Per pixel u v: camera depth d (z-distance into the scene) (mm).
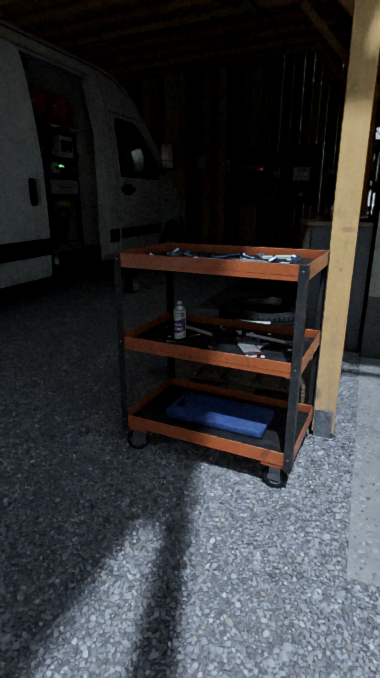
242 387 2397
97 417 2254
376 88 3363
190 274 6435
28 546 1430
